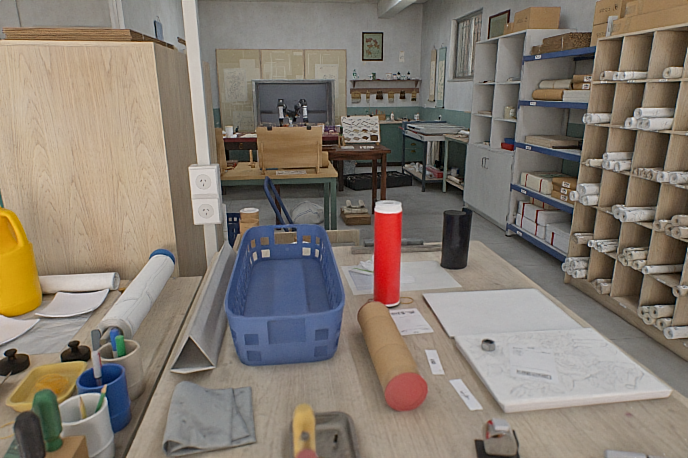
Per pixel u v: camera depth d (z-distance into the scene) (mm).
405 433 727
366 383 851
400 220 1092
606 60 3122
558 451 691
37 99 1517
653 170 2661
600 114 3101
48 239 1642
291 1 8505
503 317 1078
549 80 4146
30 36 1537
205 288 1120
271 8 8512
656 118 2632
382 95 9094
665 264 2748
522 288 1253
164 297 1500
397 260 1113
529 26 4334
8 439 896
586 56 4096
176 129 1779
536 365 873
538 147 4048
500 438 659
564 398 782
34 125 1537
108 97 1539
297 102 8914
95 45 1493
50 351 1193
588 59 4074
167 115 1652
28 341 1242
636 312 2840
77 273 1687
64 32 1538
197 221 1601
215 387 843
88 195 1617
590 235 3261
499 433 659
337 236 2346
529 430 733
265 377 871
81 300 1464
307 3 8560
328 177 3259
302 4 8554
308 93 8891
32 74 1495
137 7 5124
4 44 1464
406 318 1091
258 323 868
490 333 989
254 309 1136
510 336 977
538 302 1153
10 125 1529
